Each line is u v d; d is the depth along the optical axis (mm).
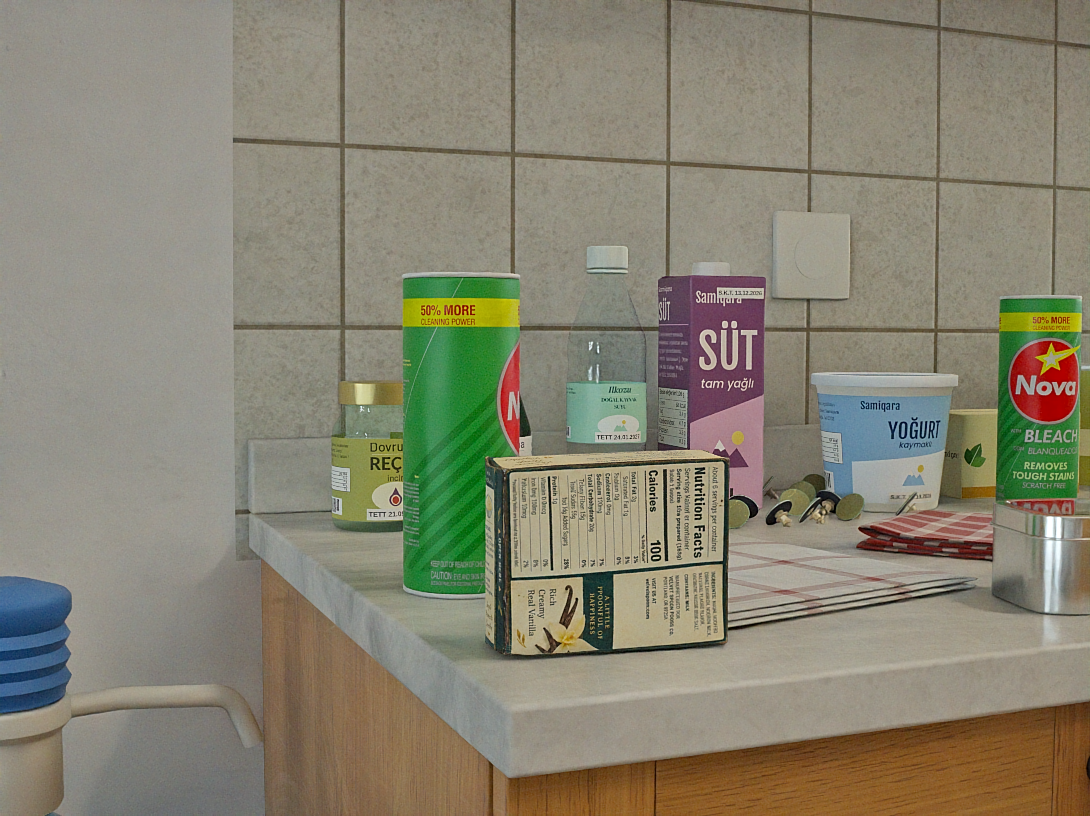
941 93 1328
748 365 1107
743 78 1245
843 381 1098
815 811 623
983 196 1353
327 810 883
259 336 1093
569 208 1187
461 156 1148
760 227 1259
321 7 1098
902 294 1322
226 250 1080
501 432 743
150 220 1057
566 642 604
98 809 1064
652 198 1217
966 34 1336
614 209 1203
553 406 1191
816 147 1278
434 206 1142
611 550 607
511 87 1162
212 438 1083
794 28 1262
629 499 609
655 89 1212
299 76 1094
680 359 1107
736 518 1012
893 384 1080
